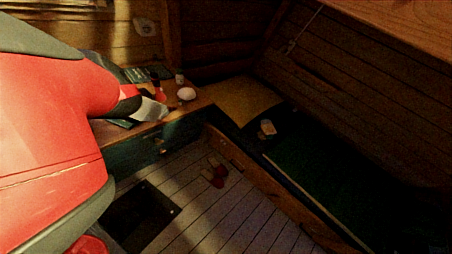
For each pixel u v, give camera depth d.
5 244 0.053
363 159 1.111
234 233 0.946
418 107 0.828
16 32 0.071
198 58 0.920
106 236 0.373
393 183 1.040
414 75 0.763
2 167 0.057
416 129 0.894
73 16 0.429
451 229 0.796
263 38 1.099
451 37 0.185
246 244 0.927
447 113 0.768
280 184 0.849
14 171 0.059
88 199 0.080
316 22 0.898
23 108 0.066
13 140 0.061
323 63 1.010
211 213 0.979
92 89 0.115
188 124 0.706
